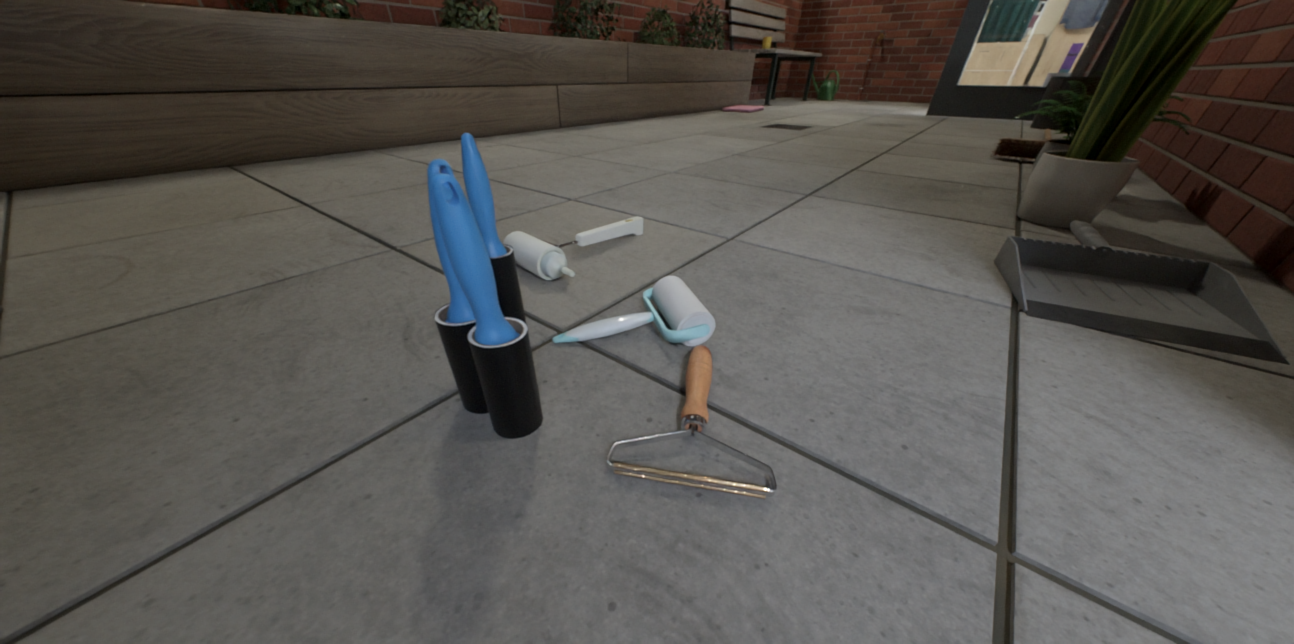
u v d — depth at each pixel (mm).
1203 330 506
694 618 241
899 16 4334
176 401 394
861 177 1268
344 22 1409
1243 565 270
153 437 356
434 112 1737
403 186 1122
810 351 474
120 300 563
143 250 715
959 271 669
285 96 1363
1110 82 763
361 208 941
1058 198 835
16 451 342
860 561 270
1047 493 315
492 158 1486
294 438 356
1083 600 252
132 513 295
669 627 237
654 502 306
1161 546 281
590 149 1674
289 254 707
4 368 435
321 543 277
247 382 419
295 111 1396
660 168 1359
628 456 342
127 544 276
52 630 233
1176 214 956
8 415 377
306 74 1383
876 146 1809
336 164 1369
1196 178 1009
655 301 529
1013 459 351
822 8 4703
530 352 329
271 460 336
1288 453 351
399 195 1041
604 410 389
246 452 343
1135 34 721
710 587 256
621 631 235
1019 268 607
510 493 312
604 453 345
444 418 378
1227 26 1240
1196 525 294
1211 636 236
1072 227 711
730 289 607
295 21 1317
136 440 353
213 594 250
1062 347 485
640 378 430
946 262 701
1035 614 245
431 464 334
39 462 332
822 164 1442
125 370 434
